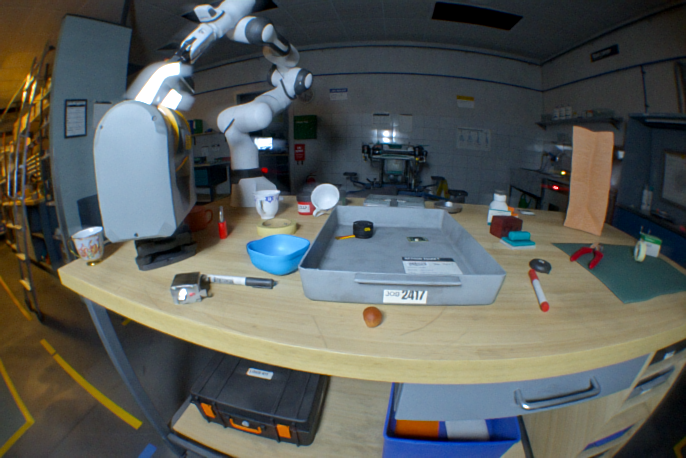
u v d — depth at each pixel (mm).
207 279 417
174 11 2137
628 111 1512
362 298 373
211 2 2160
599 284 364
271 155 5967
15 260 2116
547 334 273
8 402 440
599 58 1745
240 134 969
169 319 335
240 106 904
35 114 1728
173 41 2969
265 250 521
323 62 4064
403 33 3387
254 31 664
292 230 678
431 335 306
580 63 2174
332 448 694
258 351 311
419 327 324
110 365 1089
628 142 1283
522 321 309
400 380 282
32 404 564
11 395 498
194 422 731
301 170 4703
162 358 1252
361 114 4222
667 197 1047
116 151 335
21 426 388
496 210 708
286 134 7753
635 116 1127
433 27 3025
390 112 4118
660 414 393
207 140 4889
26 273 1852
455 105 3859
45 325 1197
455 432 694
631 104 1433
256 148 981
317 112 4348
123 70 1708
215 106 4650
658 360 247
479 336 294
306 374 834
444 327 319
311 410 693
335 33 3522
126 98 4994
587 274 409
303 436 669
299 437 675
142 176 364
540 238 634
